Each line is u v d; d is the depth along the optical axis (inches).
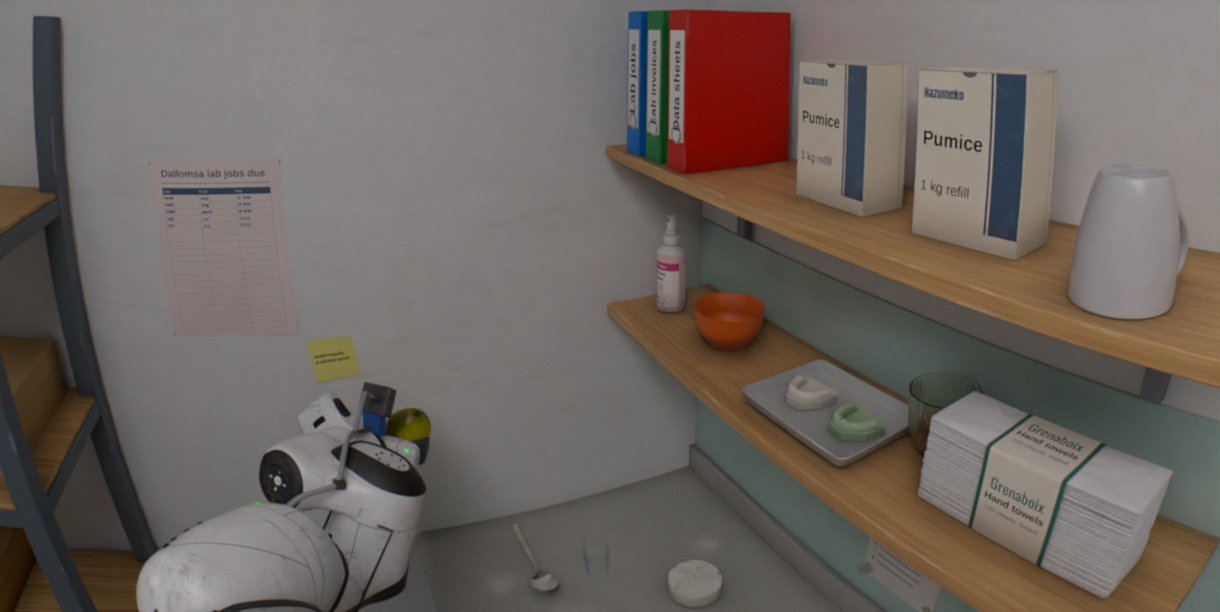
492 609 28.64
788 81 38.36
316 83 34.91
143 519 24.63
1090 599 13.15
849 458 23.25
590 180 43.72
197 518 27.22
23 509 13.82
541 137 42.08
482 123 40.09
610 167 44.52
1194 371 11.18
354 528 18.67
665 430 45.75
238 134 32.29
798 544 34.01
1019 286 17.21
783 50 38.22
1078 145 22.97
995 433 19.25
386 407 27.18
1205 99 18.46
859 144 26.28
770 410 28.51
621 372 44.12
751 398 28.74
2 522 13.04
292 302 33.00
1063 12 23.98
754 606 30.18
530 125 41.73
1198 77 18.76
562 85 42.99
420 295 37.25
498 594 30.11
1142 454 17.74
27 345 21.86
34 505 14.20
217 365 30.04
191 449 28.11
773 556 35.08
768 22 37.69
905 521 19.40
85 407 22.85
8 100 24.67
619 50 45.23
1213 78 18.25
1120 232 14.39
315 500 18.43
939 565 16.62
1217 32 18.21
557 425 41.26
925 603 24.81
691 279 47.51
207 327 30.05
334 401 25.22
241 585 9.57
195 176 30.70
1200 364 11.09
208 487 28.15
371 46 36.73
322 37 35.21
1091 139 22.48
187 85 30.86
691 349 35.55
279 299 32.62
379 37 37.00
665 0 47.24
